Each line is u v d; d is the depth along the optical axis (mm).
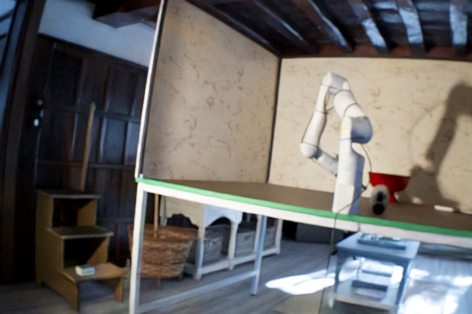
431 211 1627
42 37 2211
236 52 2348
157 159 1864
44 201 2222
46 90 2318
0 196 2075
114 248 2962
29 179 2259
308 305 2617
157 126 1843
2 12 3867
